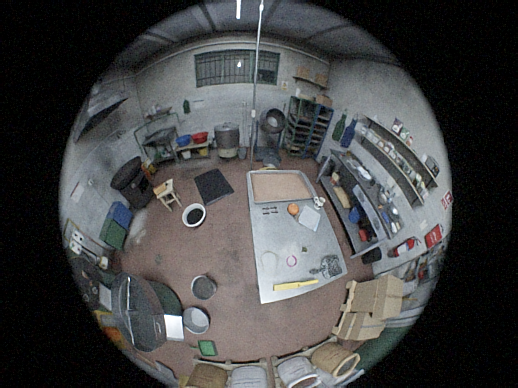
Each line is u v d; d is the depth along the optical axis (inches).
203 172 92.96
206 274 47.13
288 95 81.01
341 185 85.02
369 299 22.85
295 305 39.82
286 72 61.87
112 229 33.32
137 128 60.47
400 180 29.13
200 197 76.06
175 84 53.82
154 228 57.33
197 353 18.55
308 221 32.94
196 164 100.30
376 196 41.74
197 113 84.32
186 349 18.39
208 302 38.63
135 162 56.97
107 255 28.63
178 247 53.23
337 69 42.91
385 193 39.23
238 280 47.21
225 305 38.94
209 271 48.28
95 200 24.22
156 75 36.87
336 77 49.89
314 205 37.33
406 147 19.28
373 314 14.92
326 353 13.72
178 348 17.12
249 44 38.33
